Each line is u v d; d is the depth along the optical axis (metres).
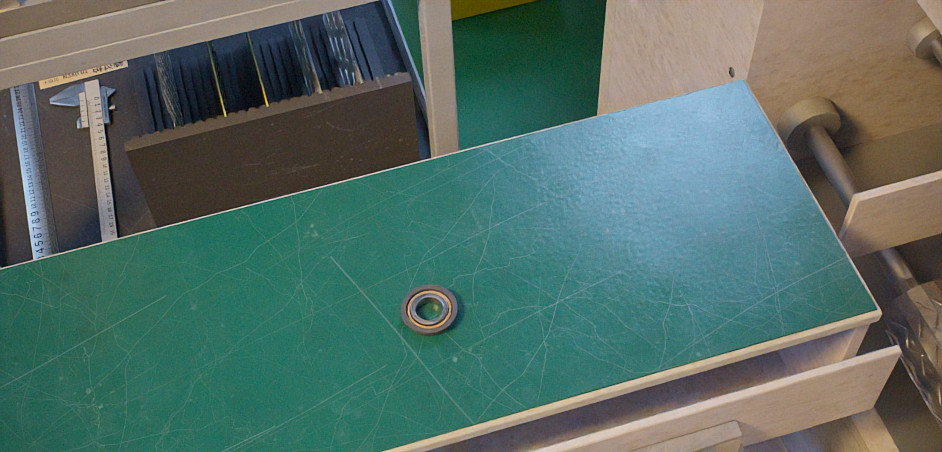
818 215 0.782
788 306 0.744
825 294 0.748
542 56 2.061
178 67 1.376
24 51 0.953
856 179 1.027
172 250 0.786
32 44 0.950
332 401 0.720
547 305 0.751
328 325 0.750
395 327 0.747
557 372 0.725
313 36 1.395
